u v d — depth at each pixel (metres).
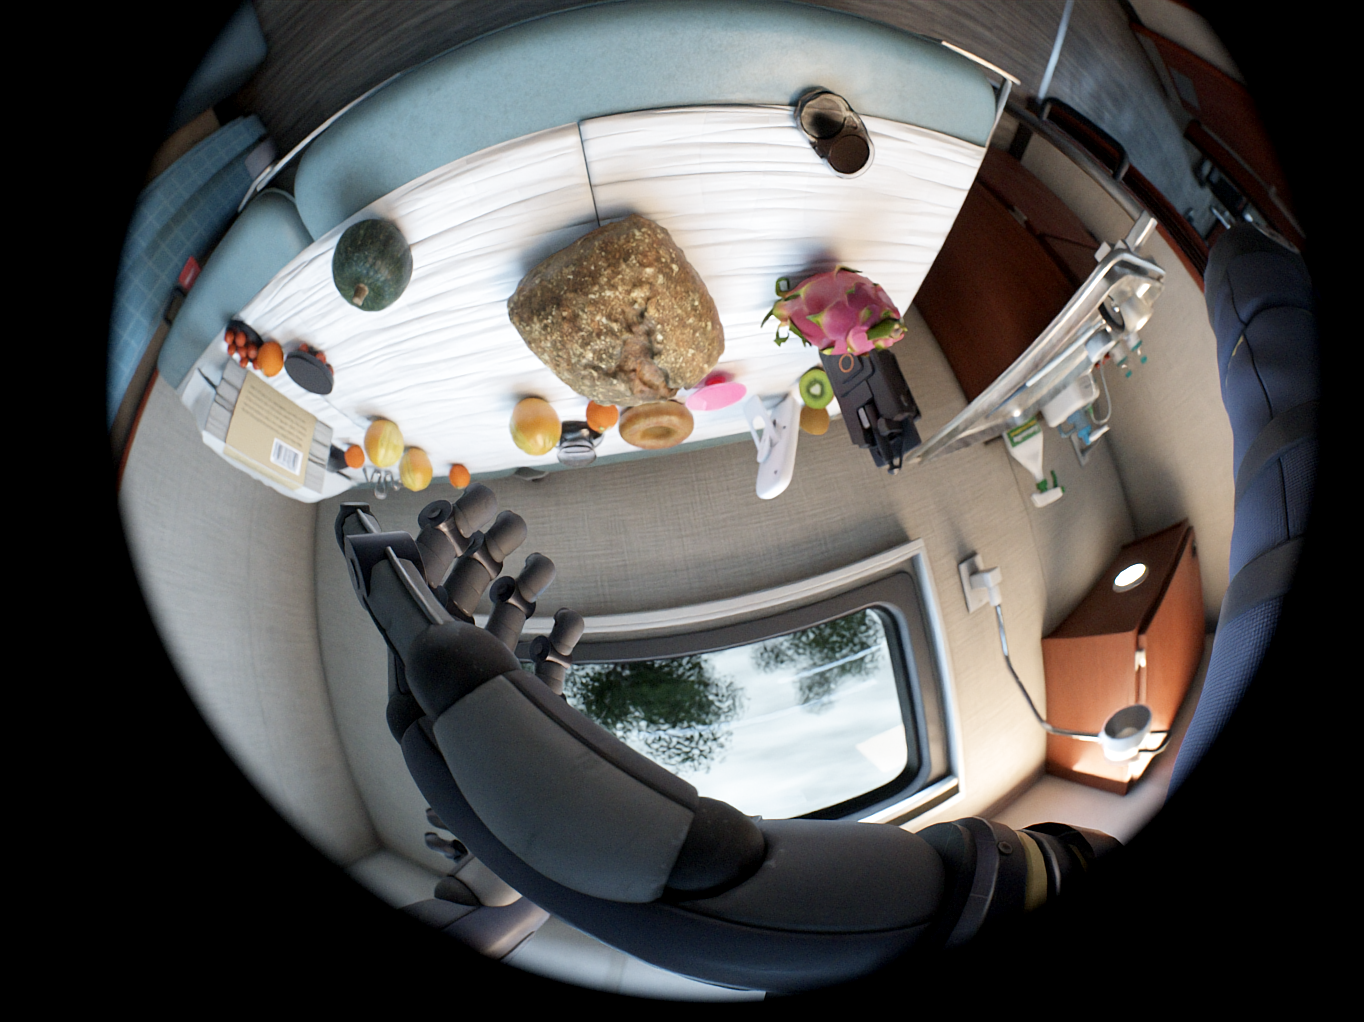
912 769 0.357
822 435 0.741
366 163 0.115
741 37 0.133
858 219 0.264
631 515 0.647
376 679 0.343
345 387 0.268
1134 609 0.241
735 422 0.563
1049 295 0.477
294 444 0.230
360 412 0.314
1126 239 0.172
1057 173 0.707
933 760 0.334
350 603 0.431
